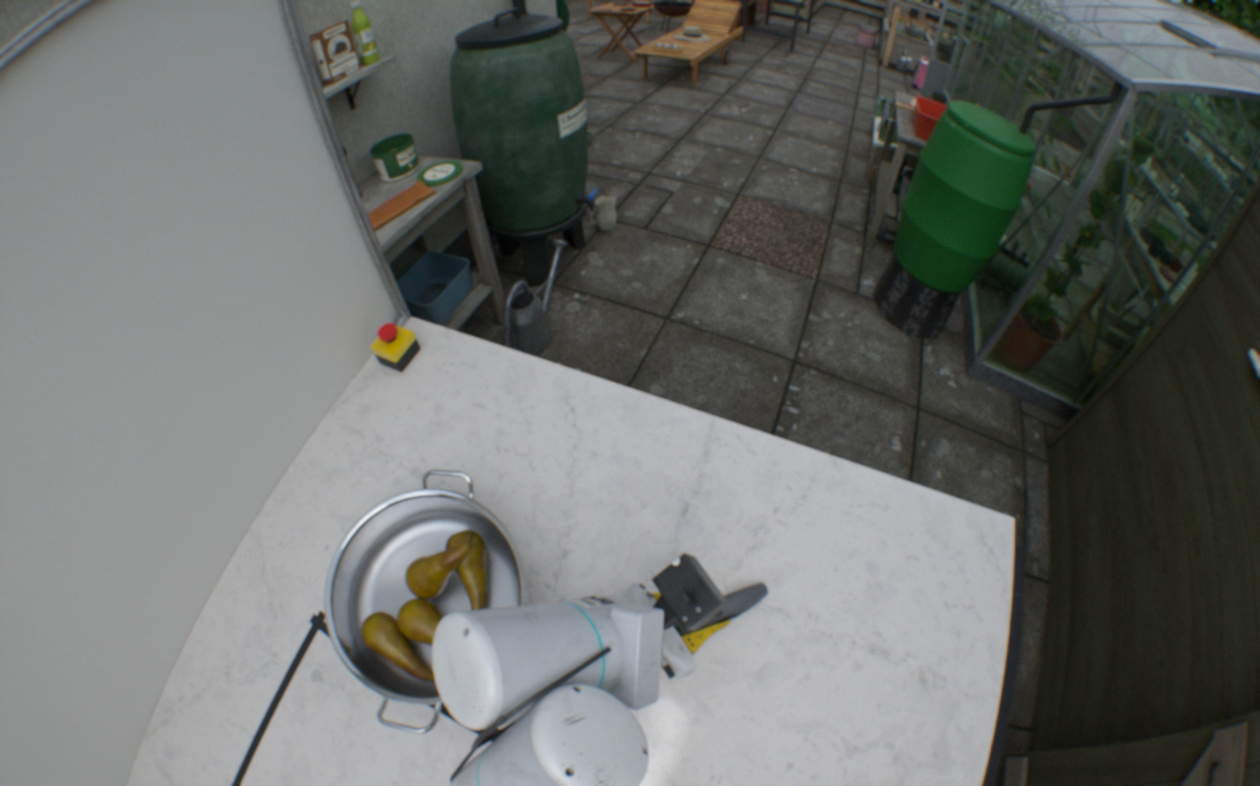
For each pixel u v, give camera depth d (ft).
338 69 3.787
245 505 2.252
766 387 6.544
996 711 1.703
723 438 2.672
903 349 6.968
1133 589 3.087
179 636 1.800
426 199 4.774
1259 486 1.709
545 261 7.355
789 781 1.654
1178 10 3.150
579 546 2.328
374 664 1.879
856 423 6.193
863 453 5.930
